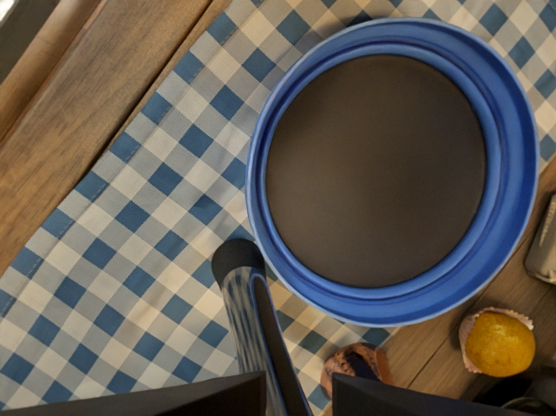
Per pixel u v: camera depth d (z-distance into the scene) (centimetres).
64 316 25.1
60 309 25.0
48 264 24.3
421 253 28.1
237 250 24.1
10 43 27.7
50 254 24.3
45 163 23.6
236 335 16.2
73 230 24.2
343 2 24.4
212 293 26.5
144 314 26.0
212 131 24.5
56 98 23.1
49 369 25.6
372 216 26.7
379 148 25.9
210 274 26.2
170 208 25.0
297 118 25.0
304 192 25.8
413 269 28.3
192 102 24.0
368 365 27.3
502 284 30.4
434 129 26.4
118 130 24.2
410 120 26.0
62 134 23.5
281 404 11.2
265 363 13.3
